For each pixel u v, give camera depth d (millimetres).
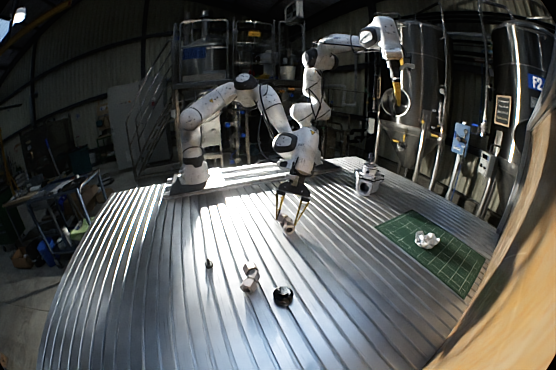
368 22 3136
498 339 54
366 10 3002
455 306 333
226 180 1123
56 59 2847
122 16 3524
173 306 405
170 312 390
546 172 93
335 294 456
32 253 964
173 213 818
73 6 2124
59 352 152
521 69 456
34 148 1908
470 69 1549
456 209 787
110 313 333
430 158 2806
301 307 427
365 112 3795
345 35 725
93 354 209
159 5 3930
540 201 101
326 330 364
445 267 465
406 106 1957
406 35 1497
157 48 4665
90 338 242
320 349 322
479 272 399
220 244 642
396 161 3603
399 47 510
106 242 585
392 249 591
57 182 1312
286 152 752
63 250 1208
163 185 1085
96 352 218
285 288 443
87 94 4151
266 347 341
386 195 958
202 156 1000
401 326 335
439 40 1298
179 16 4432
